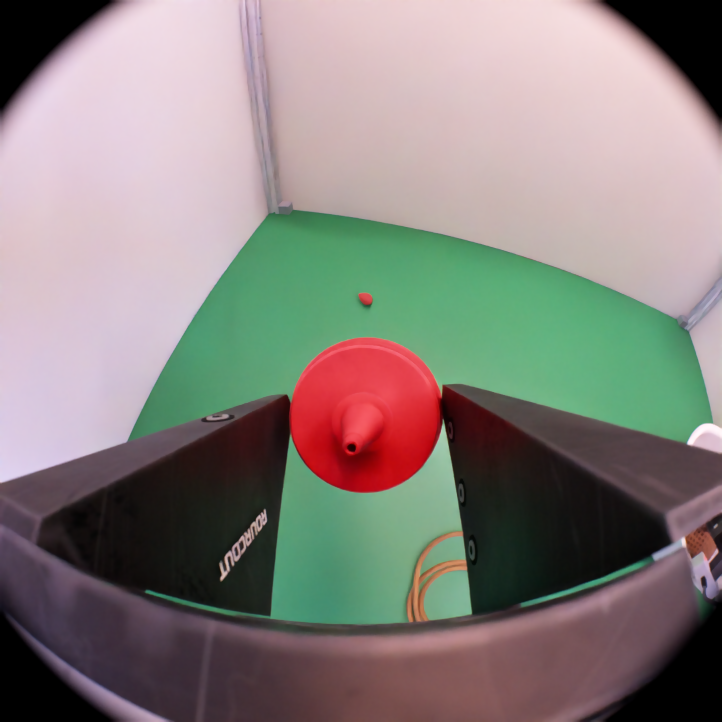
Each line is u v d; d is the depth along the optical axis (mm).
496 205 637
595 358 570
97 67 182
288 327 593
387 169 643
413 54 405
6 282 198
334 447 95
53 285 270
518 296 650
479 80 415
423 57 405
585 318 628
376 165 641
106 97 225
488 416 62
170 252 484
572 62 307
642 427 485
